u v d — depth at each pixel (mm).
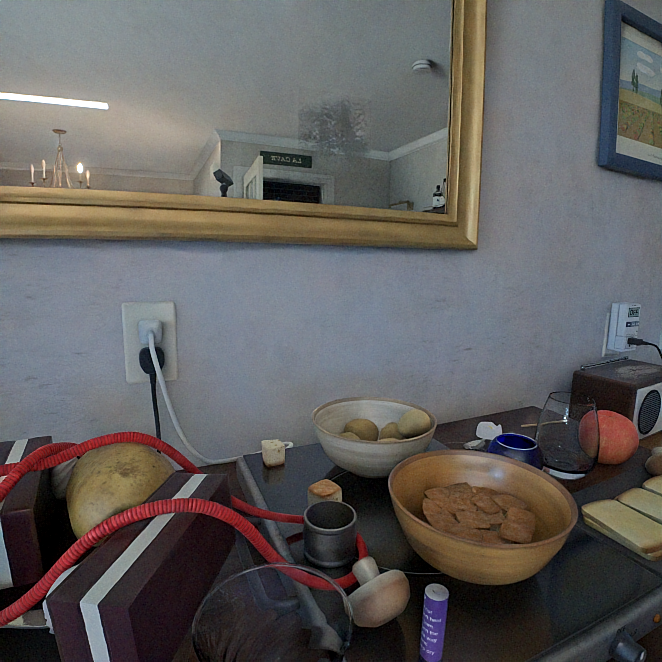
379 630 275
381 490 456
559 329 930
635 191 980
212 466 597
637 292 1042
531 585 314
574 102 850
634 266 1020
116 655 167
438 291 770
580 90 853
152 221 530
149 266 562
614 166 889
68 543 283
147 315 565
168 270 573
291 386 676
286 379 671
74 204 492
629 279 1018
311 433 704
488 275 816
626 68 889
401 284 734
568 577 321
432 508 350
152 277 566
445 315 786
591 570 328
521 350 887
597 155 903
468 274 794
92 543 210
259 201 589
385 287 722
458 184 720
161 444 315
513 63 767
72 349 537
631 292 1030
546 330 911
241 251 611
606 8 837
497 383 871
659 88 950
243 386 643
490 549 270
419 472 398
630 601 293
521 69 777
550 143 836
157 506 221
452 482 405
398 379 762
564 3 801
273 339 652
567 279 917
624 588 306
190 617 214
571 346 957
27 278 504
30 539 238
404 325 750
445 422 826
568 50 823
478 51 692
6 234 458
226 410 637
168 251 569
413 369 773
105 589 173
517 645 261
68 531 296
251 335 636
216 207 561
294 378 676
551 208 863
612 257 976
